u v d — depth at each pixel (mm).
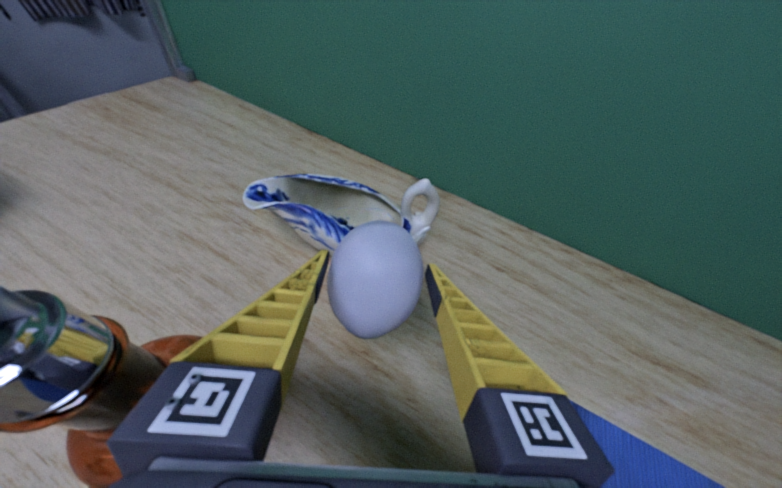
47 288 224
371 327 160
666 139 237
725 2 180
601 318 284
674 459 207
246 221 297
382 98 337
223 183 329
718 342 286
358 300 153
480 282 291
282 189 236
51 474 159
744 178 229
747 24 181
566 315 280
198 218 290
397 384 216
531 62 247
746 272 272
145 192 302
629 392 239
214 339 93
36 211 267
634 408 231
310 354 221
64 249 247
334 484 59
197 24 401
